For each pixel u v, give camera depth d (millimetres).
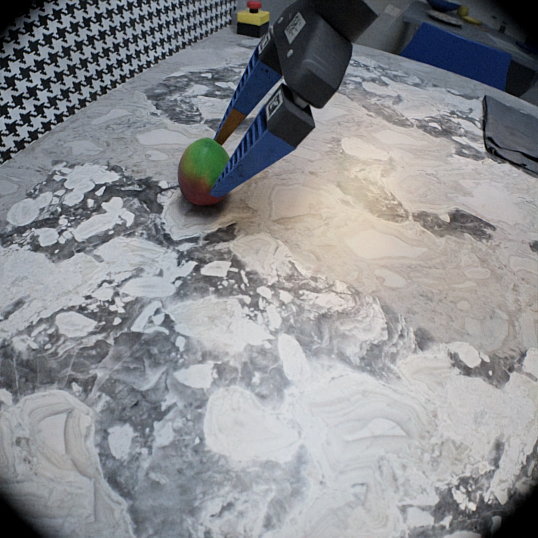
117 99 523
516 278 348
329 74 207
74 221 346
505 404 257
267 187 406
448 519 201
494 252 371
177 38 652
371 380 265
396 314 306
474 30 1336
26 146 426
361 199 407
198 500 203
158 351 266
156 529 189
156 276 311
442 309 314
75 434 219
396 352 282
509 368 278
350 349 281
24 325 266
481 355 285
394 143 501
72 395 236
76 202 364
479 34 1293
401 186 432
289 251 344
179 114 501
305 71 201
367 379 265
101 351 261
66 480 199
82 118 480
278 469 219
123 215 357
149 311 287
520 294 334
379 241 364
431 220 395
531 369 279
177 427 231
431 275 340
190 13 654
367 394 257
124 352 262
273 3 1638
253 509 202
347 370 269
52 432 218
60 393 236
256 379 258
